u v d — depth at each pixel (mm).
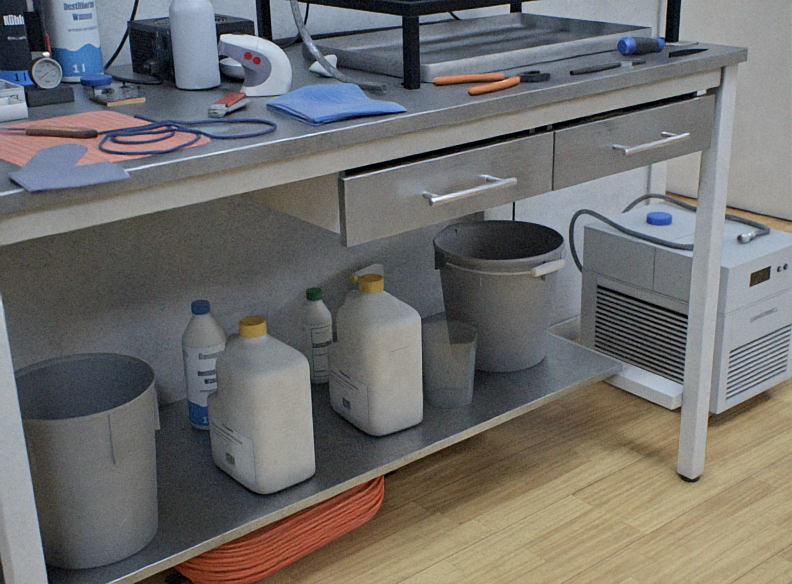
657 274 2569
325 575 2073
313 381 2323
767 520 2214
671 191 4358
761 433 2546
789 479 2357
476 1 1772
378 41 2140
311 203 1640
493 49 2076
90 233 2076
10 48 1752
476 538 2174
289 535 2075
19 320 2034
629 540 2158
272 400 1862
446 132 1645
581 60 1955
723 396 2536
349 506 2170
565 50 1961
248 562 2031
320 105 1592
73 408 1852
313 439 1956
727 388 2547
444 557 2117
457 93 1704
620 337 2711
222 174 1420
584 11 2757
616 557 2106
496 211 2750
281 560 2074
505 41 2164
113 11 1990
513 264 2235
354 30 2280
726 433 2549
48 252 2033
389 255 2564
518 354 2346
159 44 1840
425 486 2359
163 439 2119
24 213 1269
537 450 2492
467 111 1634
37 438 1635
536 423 2612
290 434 1906
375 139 1564
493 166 1716
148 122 1546
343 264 2483
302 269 2414
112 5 1986
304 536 2107
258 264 2336
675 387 2320
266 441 1881
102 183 1298
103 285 2121
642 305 2630
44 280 2043
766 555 2105
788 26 3809
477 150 1685
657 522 2214
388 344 2043
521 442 2528
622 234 2639
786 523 2203
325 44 2064
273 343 1908
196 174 1374
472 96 1679
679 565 2079
